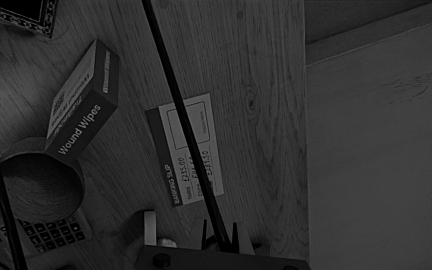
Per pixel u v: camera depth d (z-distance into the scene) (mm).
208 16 473
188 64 508
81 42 462
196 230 224
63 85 490
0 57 455
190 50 497
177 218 696
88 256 713
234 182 666
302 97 580
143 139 571
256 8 479
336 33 1464
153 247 137
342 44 1430
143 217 677
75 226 632
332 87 1333
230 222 733
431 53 1327
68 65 477
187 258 132
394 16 1457
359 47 1404
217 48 502
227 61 517
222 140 602
